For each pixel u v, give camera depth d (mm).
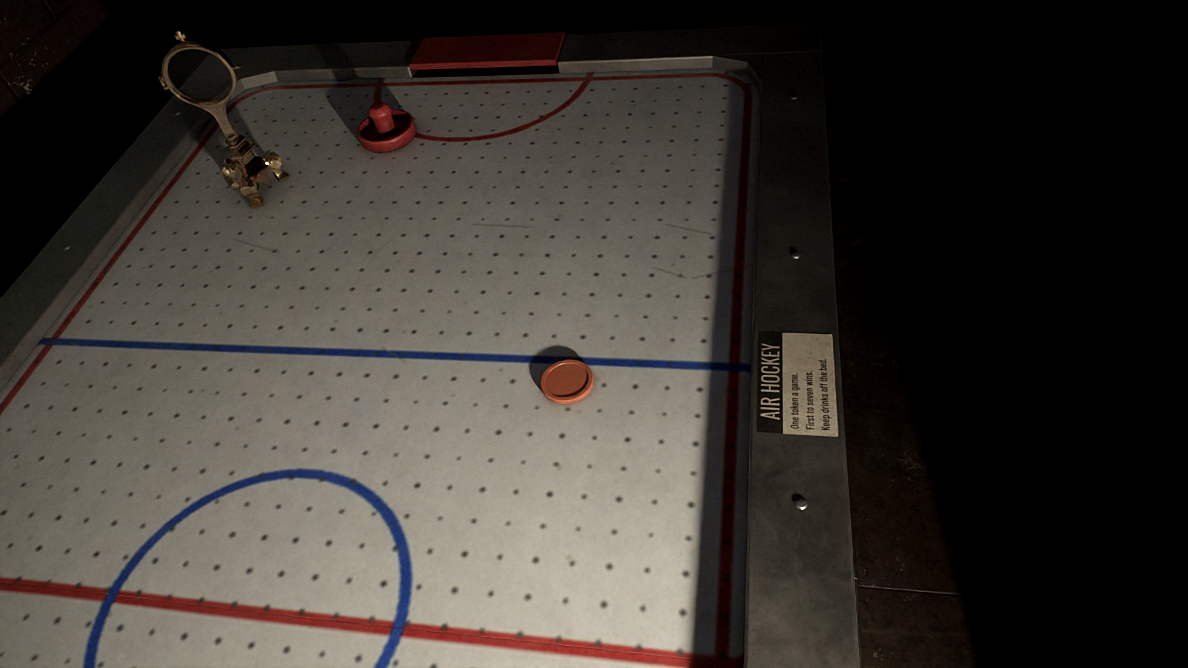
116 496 931
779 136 1186
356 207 1240
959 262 2058
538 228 1153
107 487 941
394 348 1031
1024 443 1694
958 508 1618
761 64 1321
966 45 2707
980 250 2077
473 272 1108
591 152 1259
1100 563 1506
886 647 1459
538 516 842
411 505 871
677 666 724
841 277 2076
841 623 709
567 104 1358
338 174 1305
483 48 1467
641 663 730
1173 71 2470
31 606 849
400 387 985
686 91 1337
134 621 822
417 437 931
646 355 968
